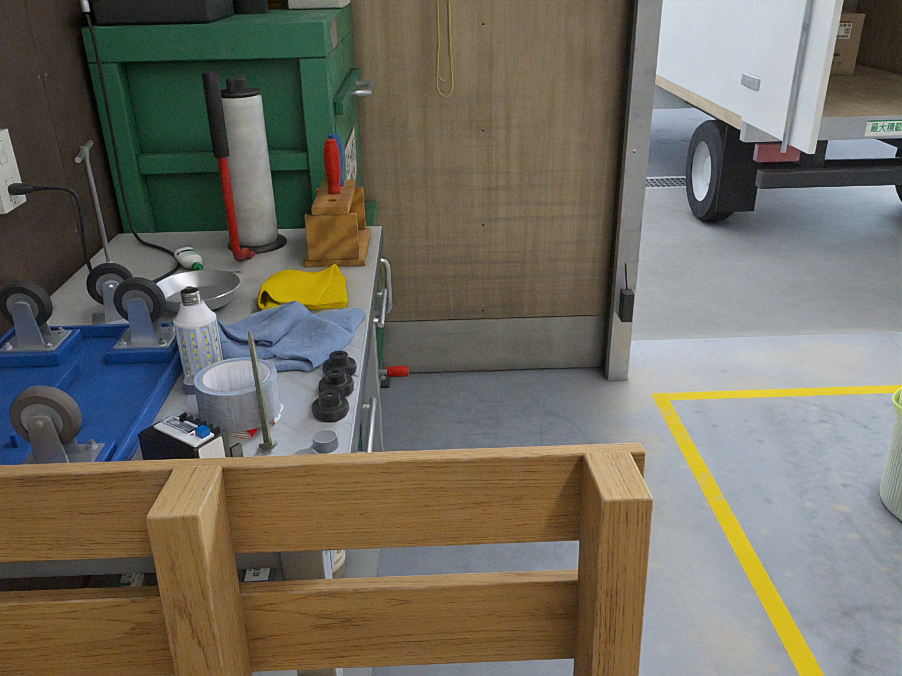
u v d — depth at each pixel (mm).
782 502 2124
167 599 730
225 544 784
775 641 1698
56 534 805
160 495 731
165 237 1734
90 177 1432
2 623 843
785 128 3049
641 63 2280
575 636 868
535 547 1981
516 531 822
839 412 2530
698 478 2227
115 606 840
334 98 1792
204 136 1761
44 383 1124
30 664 864
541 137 2461
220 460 796
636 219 2489
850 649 1675
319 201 1530
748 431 2440
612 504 709
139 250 1659
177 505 714
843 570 1888
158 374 1142
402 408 2603
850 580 1858
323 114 1703
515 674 1633
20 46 1397
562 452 797
